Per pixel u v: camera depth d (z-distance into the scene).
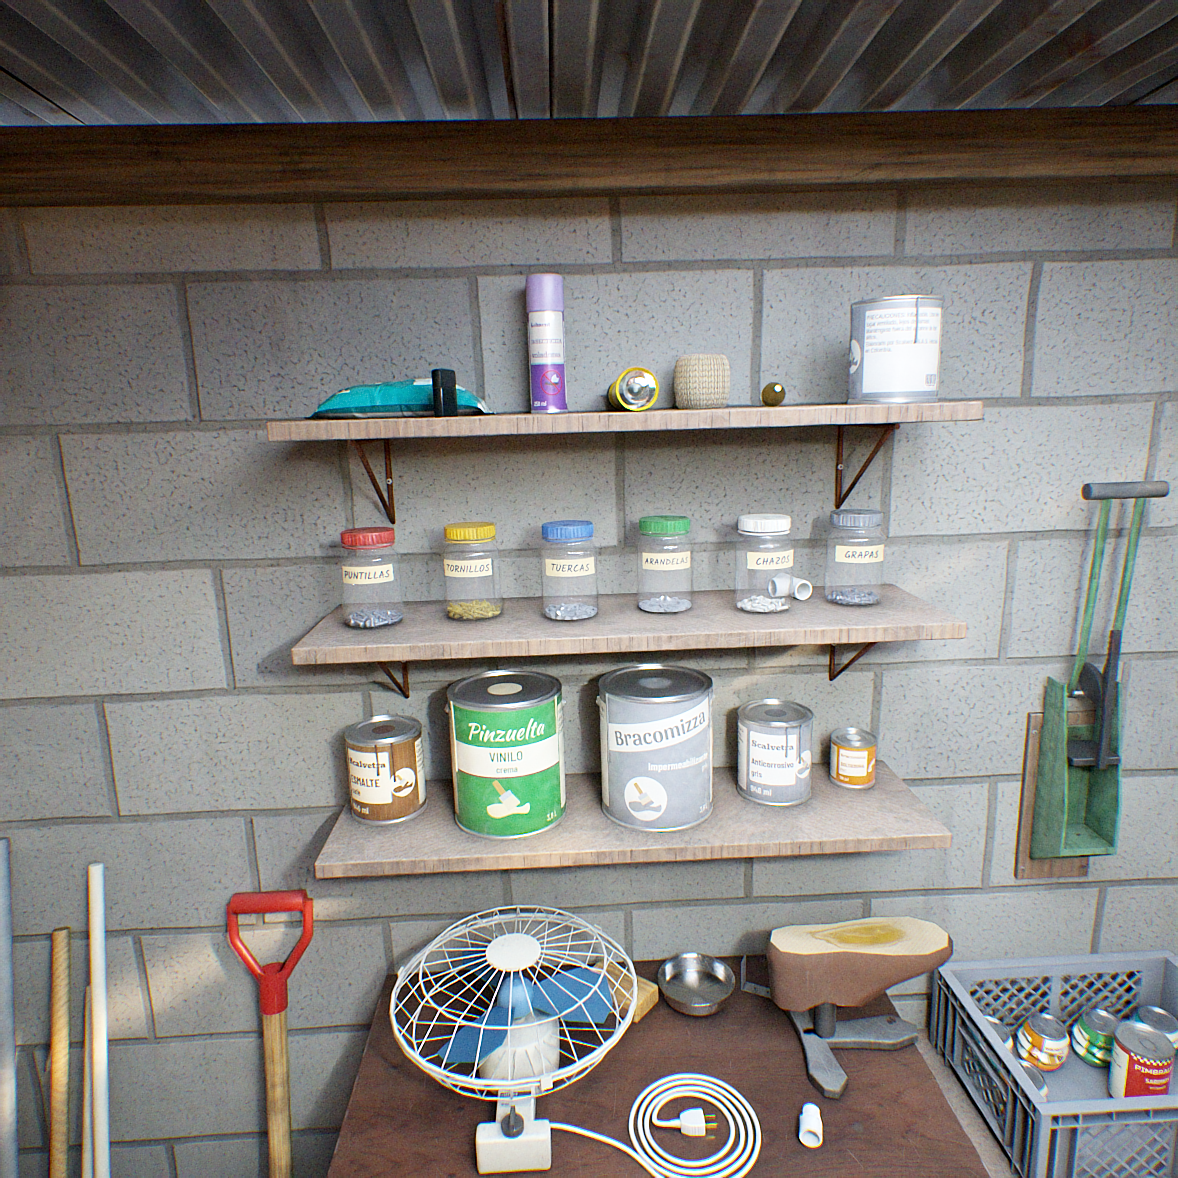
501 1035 1.064
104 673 1.258
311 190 1.025
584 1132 1.063
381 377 1.183
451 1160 1.037
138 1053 1.400
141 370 1.167
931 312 0.995
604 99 1.064
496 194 1.053
